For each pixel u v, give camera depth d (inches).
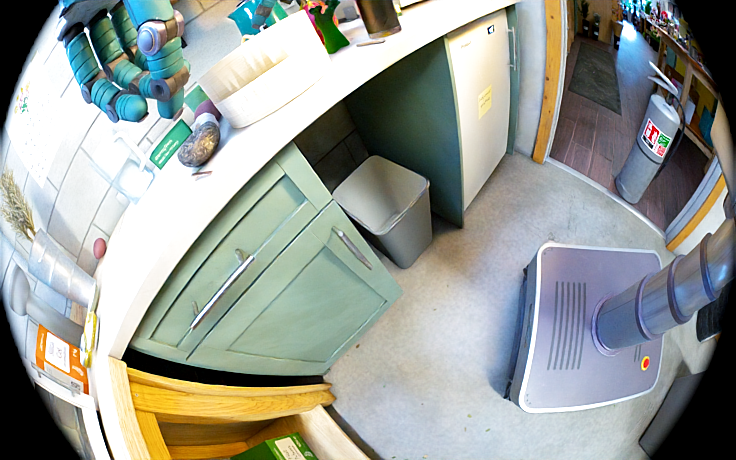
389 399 29.41
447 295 36.06
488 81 26.70
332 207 16.62
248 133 11.07
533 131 38.32
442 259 39.82
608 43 58.71
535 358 17.81
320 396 29.11
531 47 25.37
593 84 47.69
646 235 22.74
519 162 44.33
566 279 20.71
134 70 4.84
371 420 27.99
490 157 39.45
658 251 19.48
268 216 13.71
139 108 4.88
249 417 16.14
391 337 35.35
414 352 32.72
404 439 24.58
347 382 32.99
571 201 34.97
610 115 39.48
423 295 37.54
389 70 24.17
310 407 25.71
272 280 15.90
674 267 5.52
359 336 32.57
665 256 17.75
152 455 3.88
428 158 33.07
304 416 26.30
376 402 29.67
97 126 13.21
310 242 16.78
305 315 21.25
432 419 25.41
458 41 19.00
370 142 43.12
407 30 13.07
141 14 2.67
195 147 10.10
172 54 4.71
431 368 30.35
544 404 14.20
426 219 35.10
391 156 41.33
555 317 19.13
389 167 36.42
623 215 27.70
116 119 4.70
